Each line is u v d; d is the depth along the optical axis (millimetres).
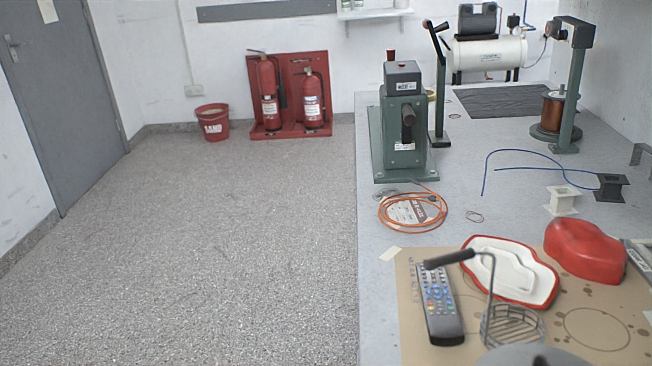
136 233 2694
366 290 767
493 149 1207
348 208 2762
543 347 473
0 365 1886
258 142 3779
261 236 2569
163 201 3013
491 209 955
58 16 2984
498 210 950
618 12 1217
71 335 2006
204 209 2881
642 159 1097
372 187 1076
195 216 2814
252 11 3626
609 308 691
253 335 1926
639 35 1132
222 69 3865
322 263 2316
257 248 2471
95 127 3343
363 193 1054
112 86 3595
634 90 1162
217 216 2795
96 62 3394
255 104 3958
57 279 2364
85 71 3252
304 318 1990
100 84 3433
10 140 2524
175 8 3662
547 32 1140
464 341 657
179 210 2894
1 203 2441
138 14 3696
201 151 3702
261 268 2317
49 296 2249
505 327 674
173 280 2286
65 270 2427
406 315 709
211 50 3798
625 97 1203
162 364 1827
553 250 794
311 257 2366
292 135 3780
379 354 649
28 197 2640
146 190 3170
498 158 1159
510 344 480
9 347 1971
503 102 1510
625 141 1189
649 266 752
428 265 545
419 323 693
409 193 1032
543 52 3604
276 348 1855
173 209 2910
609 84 1277
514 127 1324
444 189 1042
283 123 4021
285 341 1884
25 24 2682
